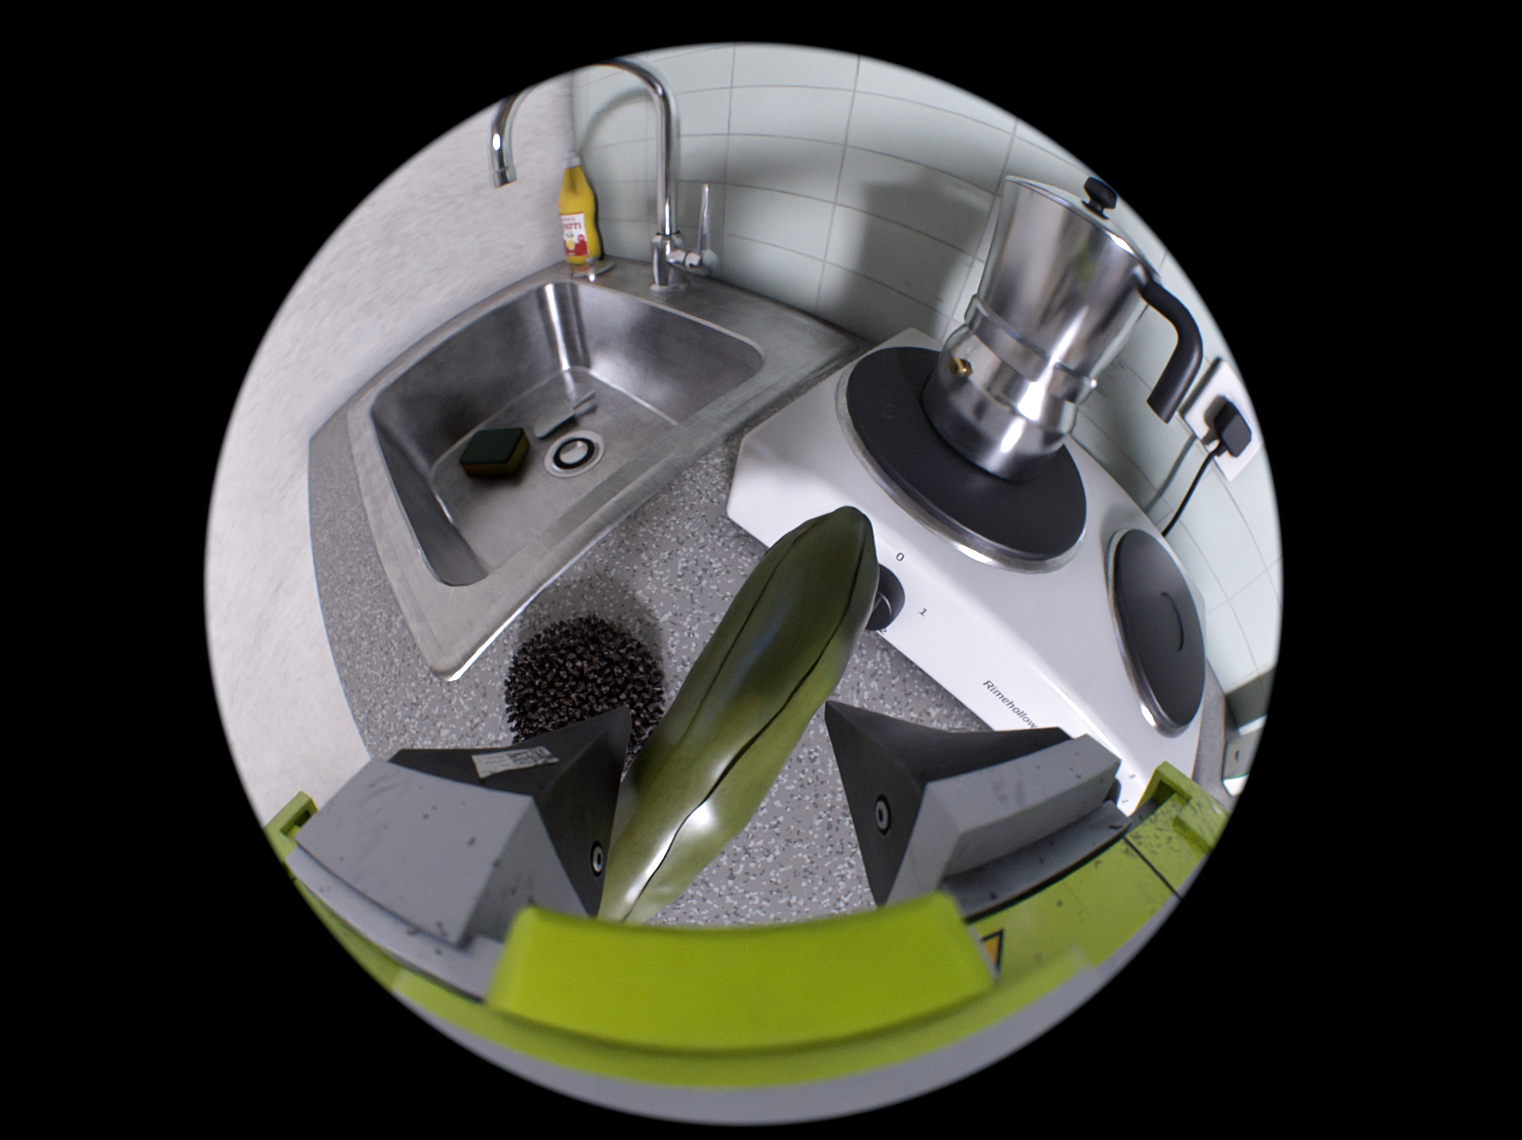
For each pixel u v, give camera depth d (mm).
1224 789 145
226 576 200
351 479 265
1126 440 226
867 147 182
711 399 450
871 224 258
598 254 466
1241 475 116
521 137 221
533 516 450
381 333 322
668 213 307
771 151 232
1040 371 124
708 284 416
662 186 272
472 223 308
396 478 285
